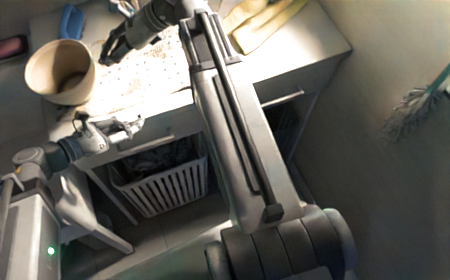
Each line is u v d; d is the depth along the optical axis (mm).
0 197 542
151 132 982
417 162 891
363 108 1038
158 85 924
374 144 1047
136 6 995
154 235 1664
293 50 986
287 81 1027
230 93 471
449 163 787
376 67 921
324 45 995
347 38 998
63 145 745
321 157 1427
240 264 385
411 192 955
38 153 712
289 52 983
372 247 1273
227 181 441
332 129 1260
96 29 1019
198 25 564
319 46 993
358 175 1197
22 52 1049
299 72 983
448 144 772
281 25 1016
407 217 1009
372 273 1342
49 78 885
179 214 1711
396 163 976
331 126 1260
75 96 814
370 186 1147
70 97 808
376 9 847
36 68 849
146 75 941
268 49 988
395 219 1072
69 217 953
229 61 533
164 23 696
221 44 562
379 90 941
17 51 1027
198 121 1028
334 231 402
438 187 847
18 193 602
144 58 968
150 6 680
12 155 1250
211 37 519
